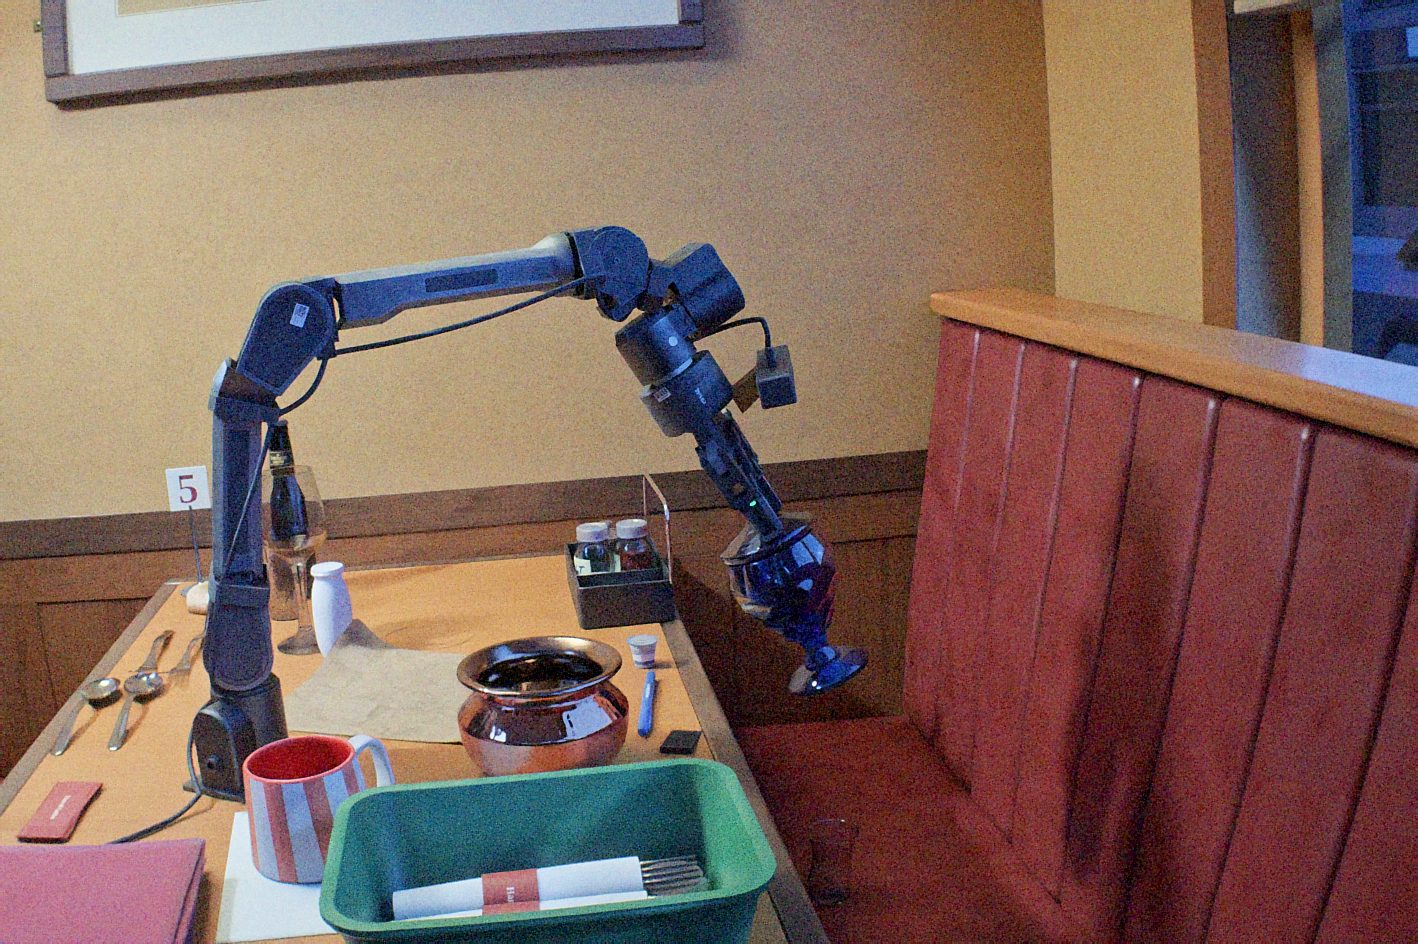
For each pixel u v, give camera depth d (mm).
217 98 1664
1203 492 1078
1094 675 1258
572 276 1095
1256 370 970
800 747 1772
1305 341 1318
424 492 1767
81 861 866
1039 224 1794
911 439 1825
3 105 1635
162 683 1328
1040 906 1305
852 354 1797
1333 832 821
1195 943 992
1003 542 1514
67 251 1675
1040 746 1357
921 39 1737
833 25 1724
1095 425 1294
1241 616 990
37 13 1620
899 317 1795
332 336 1037
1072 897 1252
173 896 818
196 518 1744
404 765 1106
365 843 847
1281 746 907
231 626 1038
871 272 1782
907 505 1837
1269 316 1321
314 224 1703
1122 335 1216
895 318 1795
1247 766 961
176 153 1670
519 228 1729
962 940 1252
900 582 1857
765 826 954
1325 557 880
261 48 1650
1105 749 1204
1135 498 1196
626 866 845
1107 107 1586
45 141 1649
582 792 879
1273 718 924
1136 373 1221
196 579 1729
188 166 1674
